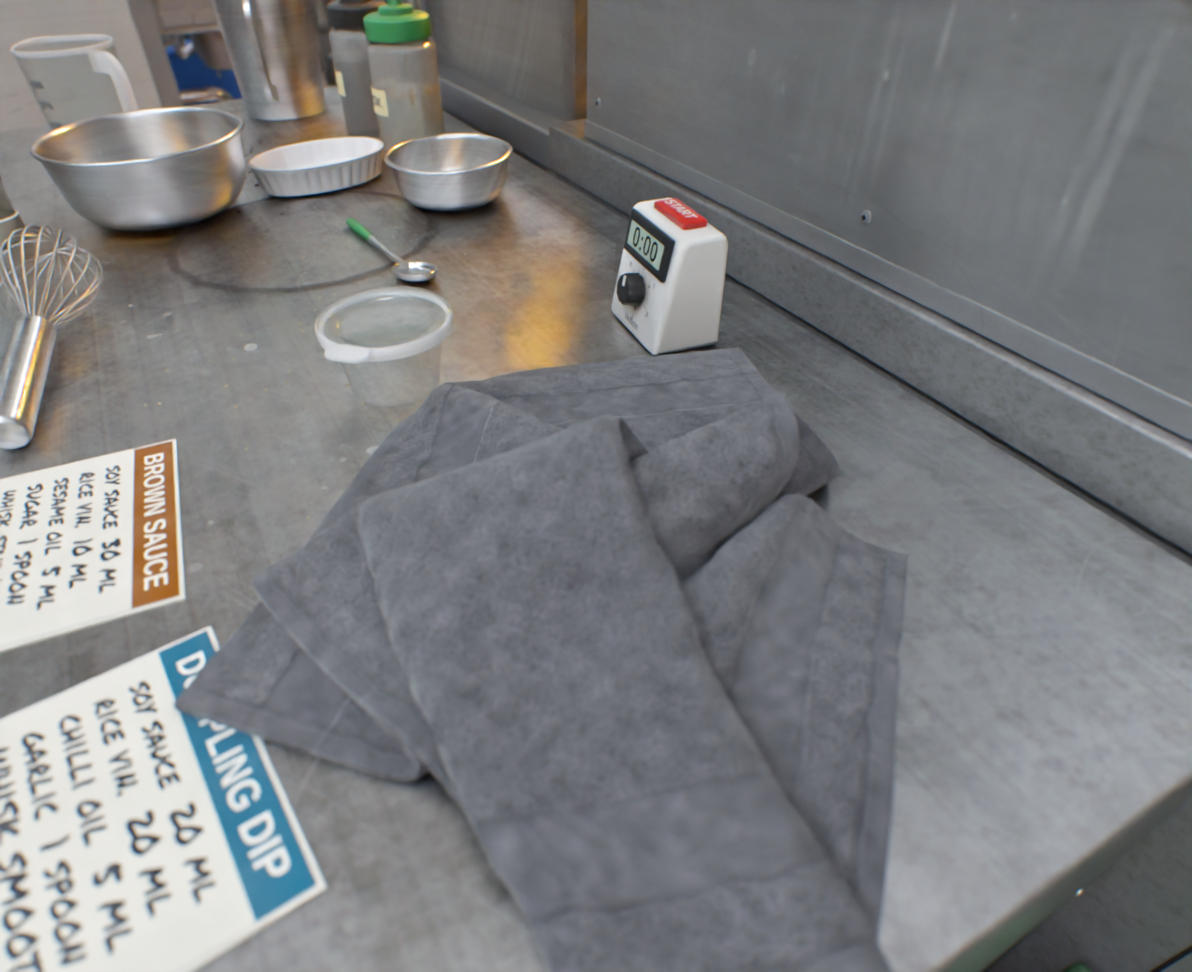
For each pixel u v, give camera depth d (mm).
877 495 369
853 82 426
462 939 221
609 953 203
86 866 238
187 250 620
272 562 342
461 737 243
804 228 495
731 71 509
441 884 233
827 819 242
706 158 562
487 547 287
